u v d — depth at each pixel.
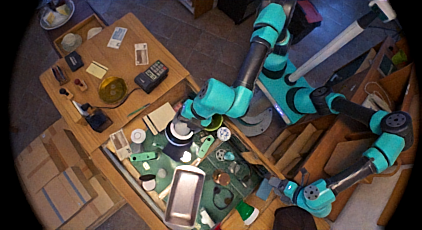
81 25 1.190
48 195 0.986
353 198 0.949
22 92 1.655
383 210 0.696
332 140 1.043
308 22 1.818
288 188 0.652
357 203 0.896
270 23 0.501
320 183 0.543
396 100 1.187
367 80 1.209
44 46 1.817
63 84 0.871
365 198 0.876
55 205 0.979
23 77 1.693
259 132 1.885
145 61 0.972
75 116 0.760
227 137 0.911
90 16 1.196
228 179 0.784
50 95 0.851
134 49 0.982
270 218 0.864
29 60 1.751
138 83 0.885
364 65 1.528
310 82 2.193
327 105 0.919
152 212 0.797
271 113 1.958
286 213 0.824
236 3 1.958
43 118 1.637
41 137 1.262
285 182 0.685
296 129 1.758
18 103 1.619
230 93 0.484
